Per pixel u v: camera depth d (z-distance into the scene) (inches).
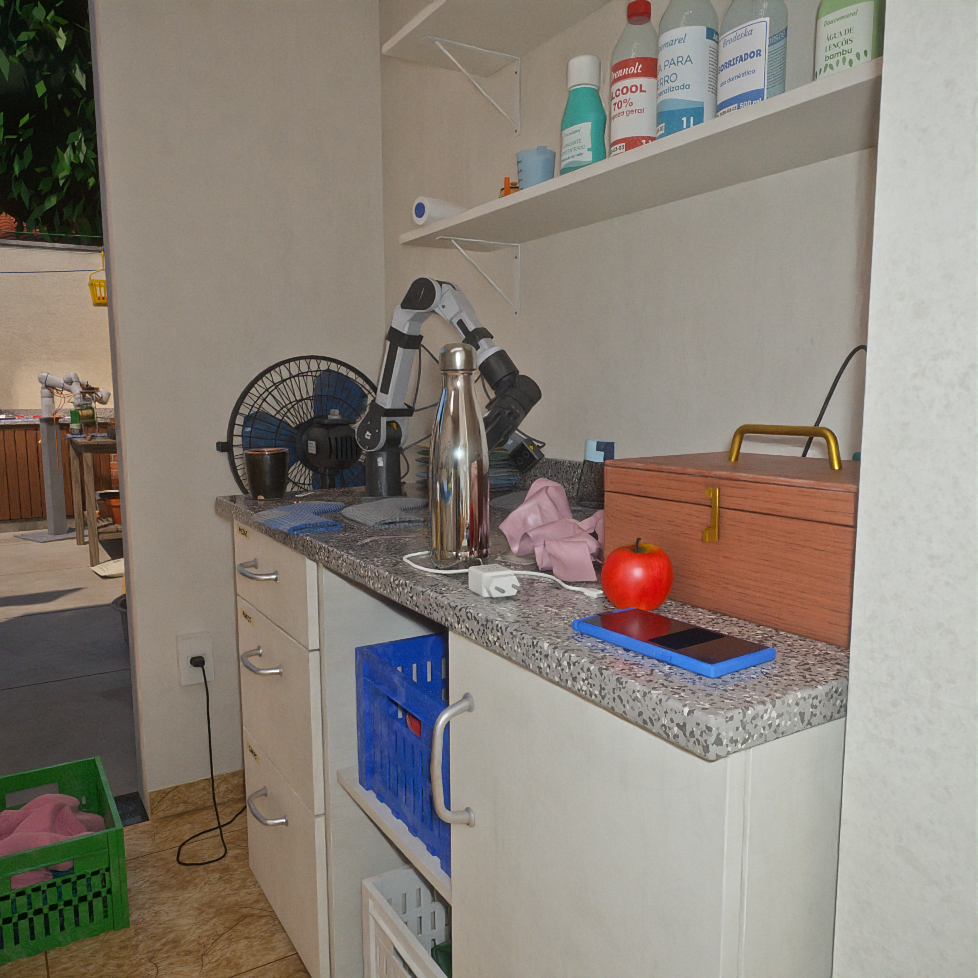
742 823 22.62
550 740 29.23
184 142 79.47
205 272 81.77
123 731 106.87
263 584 59.31
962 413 19.60
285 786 58.24
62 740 104.21
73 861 65.41
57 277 274.59
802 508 27.18
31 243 269.02
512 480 67.63
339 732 52.43
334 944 53.97
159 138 78.30
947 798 20.60
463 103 74.64
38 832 67.36
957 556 19.95
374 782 49.39
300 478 84.16
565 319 64.05
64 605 169.67
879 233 21.06
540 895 30.54
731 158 43.28
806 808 23.90
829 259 44.00
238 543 64.54
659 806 24.53
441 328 81.21
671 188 49.73
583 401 62.88
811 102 34.82
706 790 22.82
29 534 250.62
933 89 19.63
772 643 26.92
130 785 92.25
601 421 61.22
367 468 63.15
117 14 75.36
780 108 35.78
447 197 78.34
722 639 26.03
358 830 53.91
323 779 53.12
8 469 255.29
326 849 53.94
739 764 22.28
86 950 65.10
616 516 34.59
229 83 80.98
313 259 87.22
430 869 41.67
